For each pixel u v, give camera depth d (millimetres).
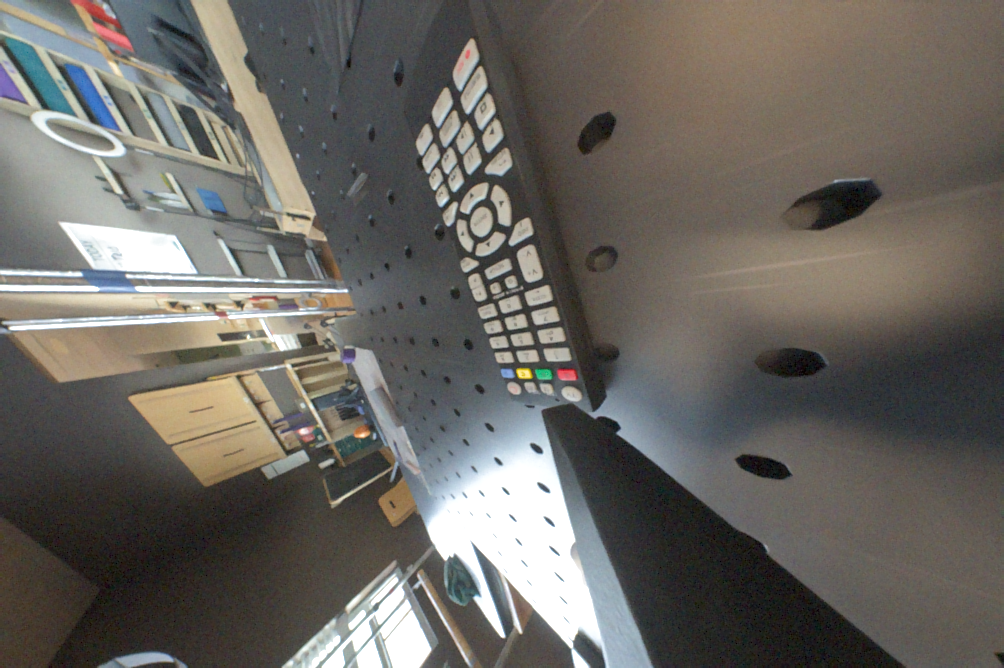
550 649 1411
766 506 71
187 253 2290
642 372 81
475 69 64
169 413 2217
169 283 240
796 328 53
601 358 93
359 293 272
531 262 72
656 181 60
